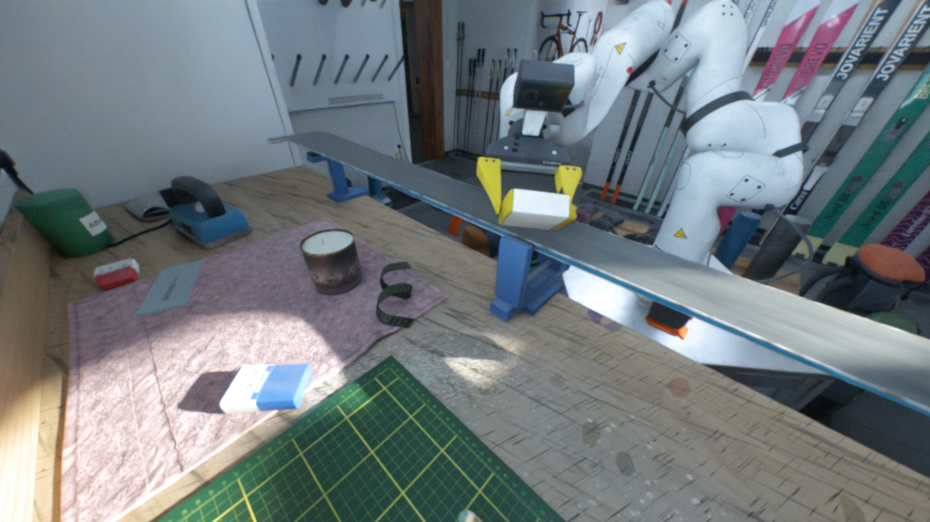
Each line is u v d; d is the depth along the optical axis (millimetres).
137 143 807
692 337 598
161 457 300
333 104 2397
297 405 337
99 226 603
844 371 235
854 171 1962
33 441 308
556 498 279
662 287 317
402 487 282
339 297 493
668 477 294
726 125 546
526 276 408
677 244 609
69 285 520
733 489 287
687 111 611
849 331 269
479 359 404
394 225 710
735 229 1232
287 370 358
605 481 291
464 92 3810
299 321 451
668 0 2293
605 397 361
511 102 466
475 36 3493
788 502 279
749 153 529
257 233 672
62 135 717
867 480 295
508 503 273
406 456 303
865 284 1245
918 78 1720
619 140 2786
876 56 1791
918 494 286
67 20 662
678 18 2282
